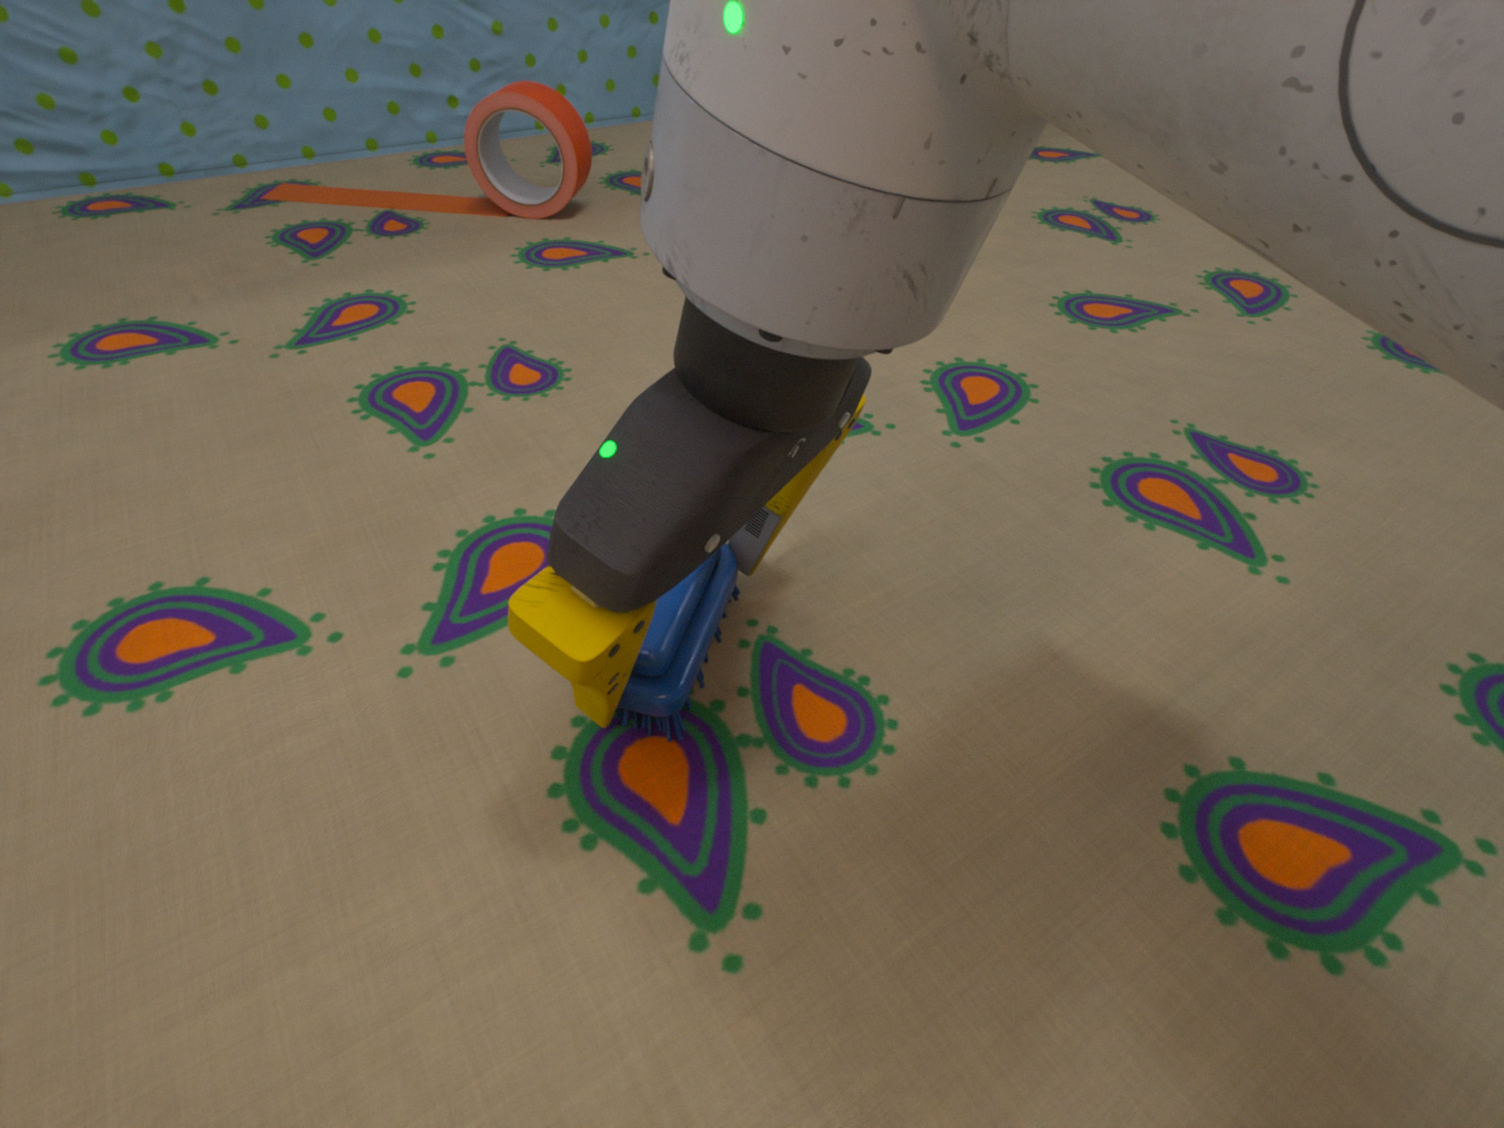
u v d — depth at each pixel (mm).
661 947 239
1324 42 75
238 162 791
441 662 321
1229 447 458
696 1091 211
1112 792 283
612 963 235
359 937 239
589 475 190
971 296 612
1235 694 319
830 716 305
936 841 267
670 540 187
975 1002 229
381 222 702
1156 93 92
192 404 465
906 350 540
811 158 132
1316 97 79
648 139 935
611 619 202
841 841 266
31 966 230
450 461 428
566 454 435
